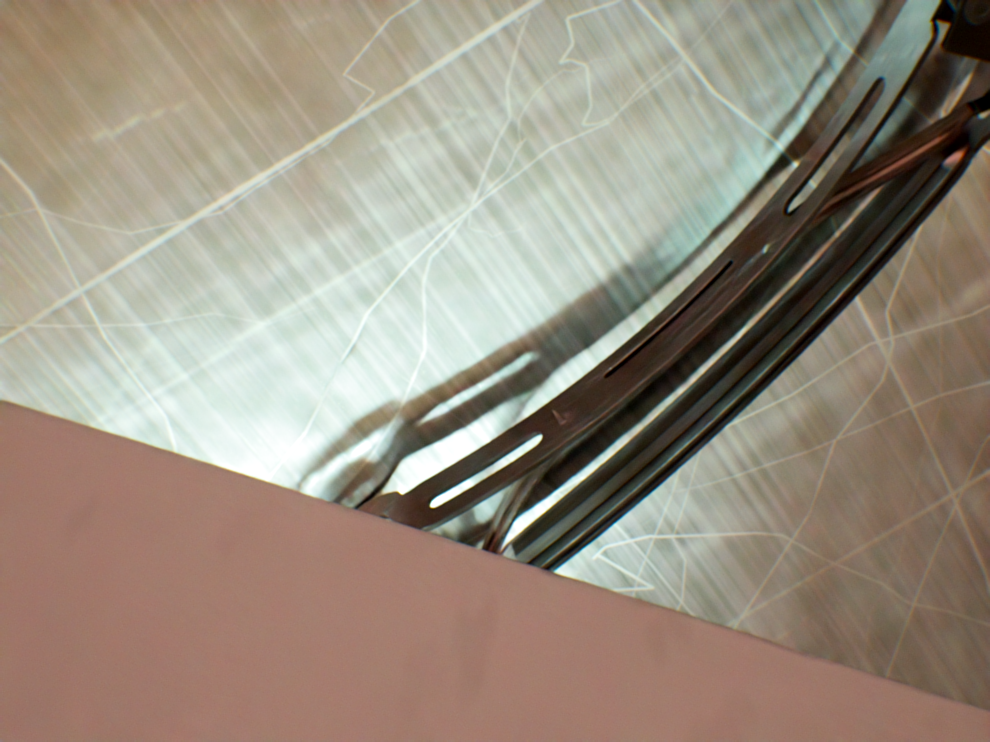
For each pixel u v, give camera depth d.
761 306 0.178
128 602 0.065
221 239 0.167
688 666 0.072
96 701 0.060
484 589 0.072
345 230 0.169
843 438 0.187
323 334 0.173
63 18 0.156
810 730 0.071
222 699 0.062
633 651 0.072
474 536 0.186
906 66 0.163
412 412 0.178
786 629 0.197
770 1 0.164
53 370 0.171
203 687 0.062
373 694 0.064
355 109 0.164
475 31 0.162
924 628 0.200
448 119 0.165
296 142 0.164
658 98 0.167
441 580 0.072
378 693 0.065
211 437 0.177
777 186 0.173
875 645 0.200
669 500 0.187
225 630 0.065
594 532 0.180
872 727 0.072
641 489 0.179
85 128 0.161
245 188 0.165
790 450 0.186
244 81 0.161
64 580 0.065
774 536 0.191
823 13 0.166
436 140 0.166
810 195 0.168
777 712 0.071
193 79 0.160
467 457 0.179
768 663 0.074
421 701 0.065
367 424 0.178
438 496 0.179
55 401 0.172
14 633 0.062
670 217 0.173
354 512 0.074
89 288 0.168
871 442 0.187
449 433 0.180
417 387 0.177
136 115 0.161
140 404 0.174
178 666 0.063
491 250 0.172
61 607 0.064
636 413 0.182
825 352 0.182
